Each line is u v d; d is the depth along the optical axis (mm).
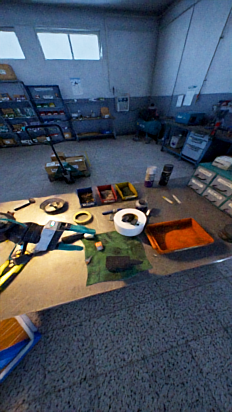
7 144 4593
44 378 758
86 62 3662
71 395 712
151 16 3284
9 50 3291
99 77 3970
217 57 2401
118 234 666
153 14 3266
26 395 716
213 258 555
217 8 2204
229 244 605
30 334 811
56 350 842
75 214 761
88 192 934
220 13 2186
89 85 4065
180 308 990
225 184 708
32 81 3720
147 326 918
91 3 2839
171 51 3289
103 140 5006
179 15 2833
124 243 624
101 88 4188
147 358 806
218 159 771
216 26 2286
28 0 2690
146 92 4550
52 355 826
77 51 3552
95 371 773
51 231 315
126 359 805
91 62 3683
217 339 860
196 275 1168
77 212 806
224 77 2385
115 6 2959
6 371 702
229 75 2307
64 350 841
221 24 2214
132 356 813
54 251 602
